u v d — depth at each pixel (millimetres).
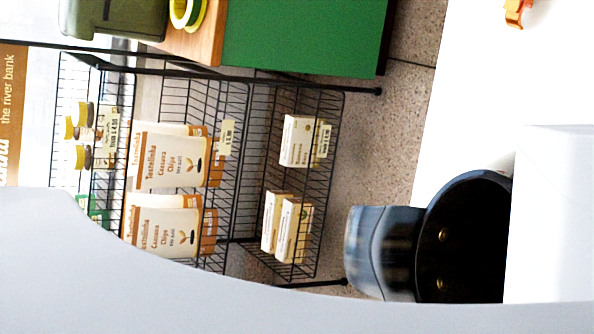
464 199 370
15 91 1672
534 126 113
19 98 1680
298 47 1561
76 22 1547
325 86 1700
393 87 1745
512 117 495
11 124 1686
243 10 1474
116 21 1576
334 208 1942
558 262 102
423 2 1661
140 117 1876
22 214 68
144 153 1615
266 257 2178
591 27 445
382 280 360
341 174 1918
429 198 563
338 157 1931
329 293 1955
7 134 1687
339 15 1593
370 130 1818
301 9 1541
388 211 360
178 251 1683
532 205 114
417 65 1674
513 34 496
